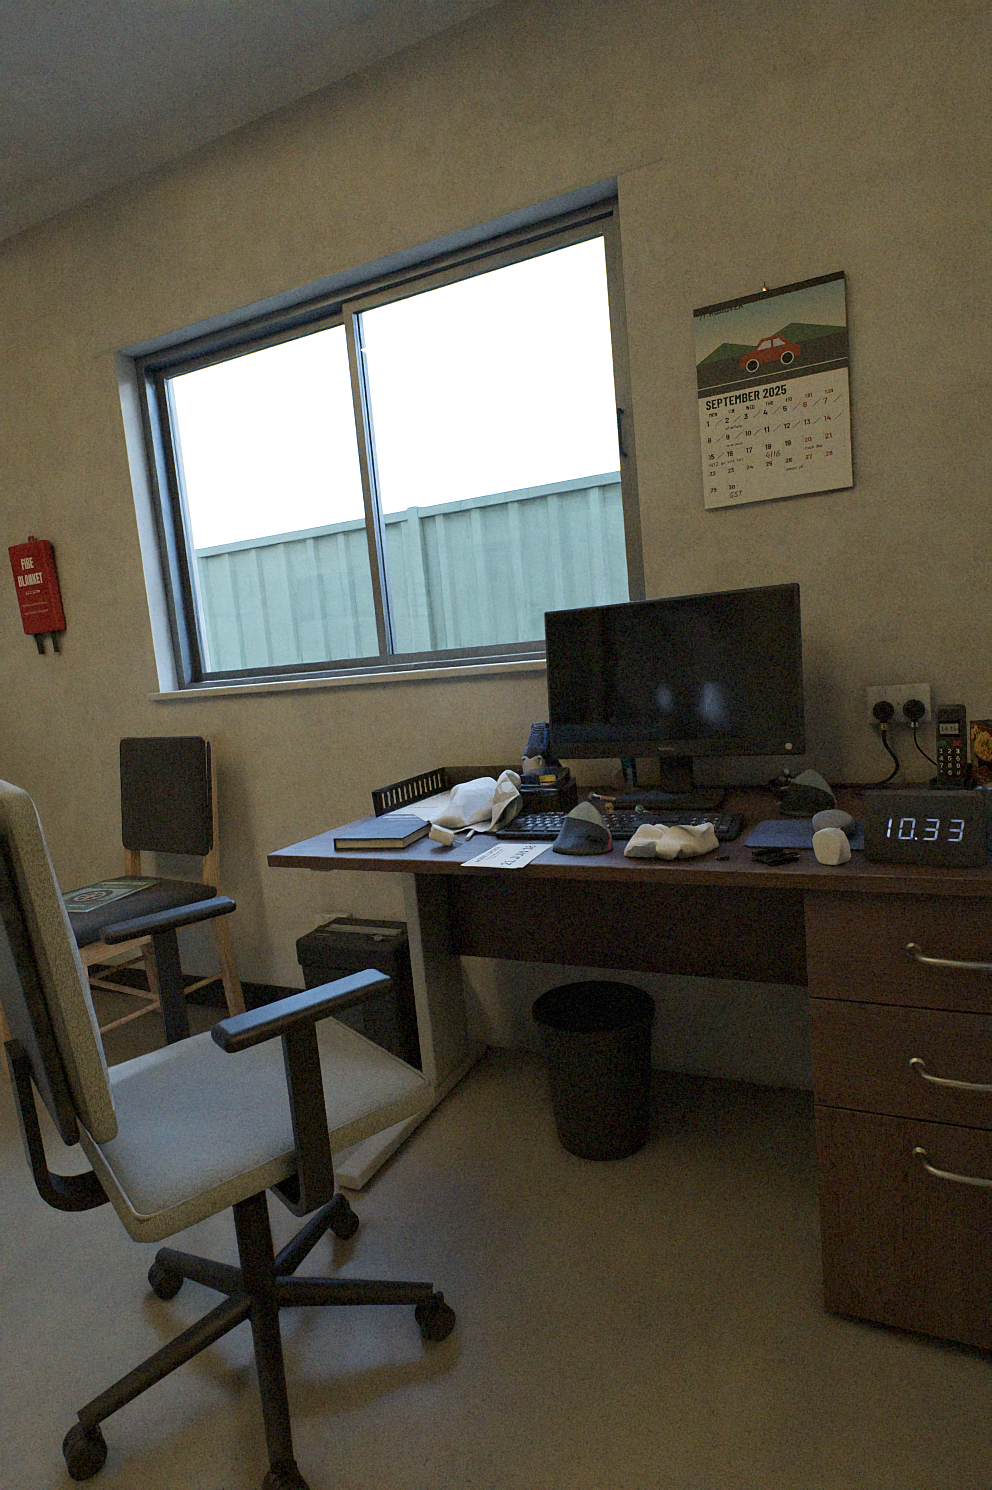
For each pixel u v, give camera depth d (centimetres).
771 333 169.8
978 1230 114.4
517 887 197.2
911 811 114.1
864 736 174.3
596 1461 108.4
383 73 199.7
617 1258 143.8
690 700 168.2
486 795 173.8
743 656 162.6
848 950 116.6
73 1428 114.9
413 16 191.9
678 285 177.6
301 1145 101.9
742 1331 126.5
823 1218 123.6
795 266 167.5
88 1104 93.4
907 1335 123.1
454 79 192.4
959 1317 117.1
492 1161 174.5
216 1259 152.6
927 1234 117.4
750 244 170.4
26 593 275.6
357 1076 123.0
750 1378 118.4
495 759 213.0
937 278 157.4
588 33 178.2
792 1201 154.0
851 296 163.9
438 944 201.4
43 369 263.3
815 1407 113.1
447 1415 117.0
